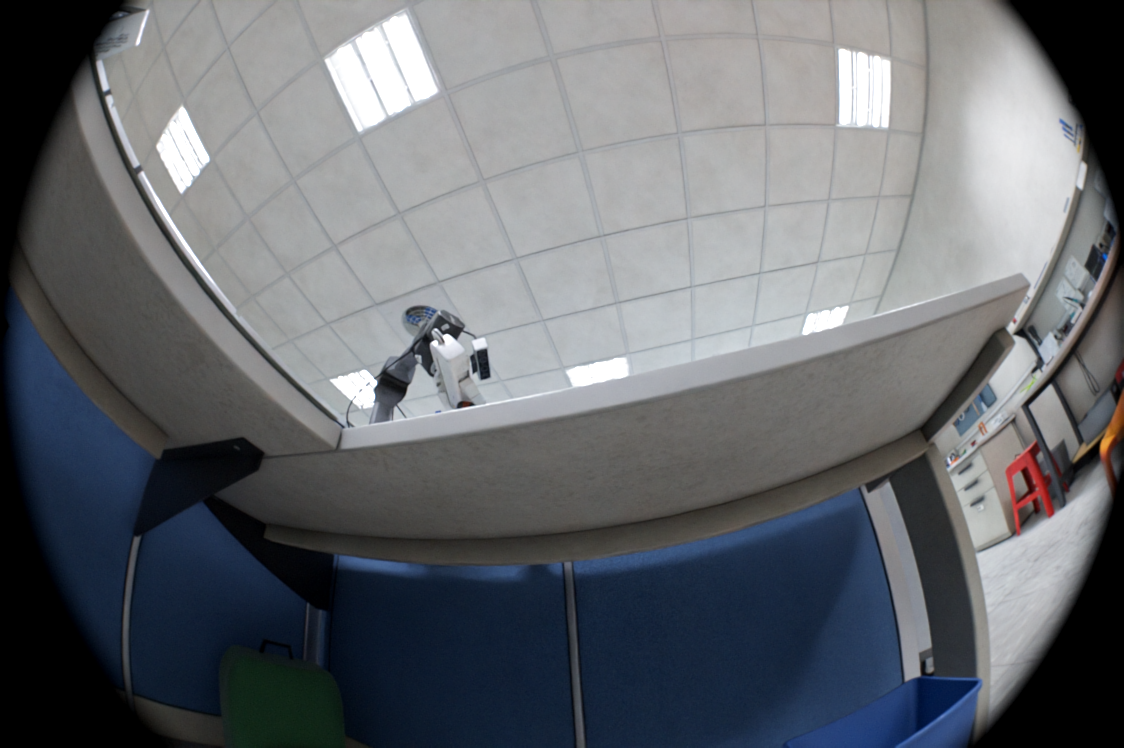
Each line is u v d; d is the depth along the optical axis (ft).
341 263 7.179
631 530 1.425
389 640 1.986
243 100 3.671
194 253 5.874
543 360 10.182
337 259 7.080
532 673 1.715
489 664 1.799
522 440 0.804
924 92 3.581
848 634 1.254
